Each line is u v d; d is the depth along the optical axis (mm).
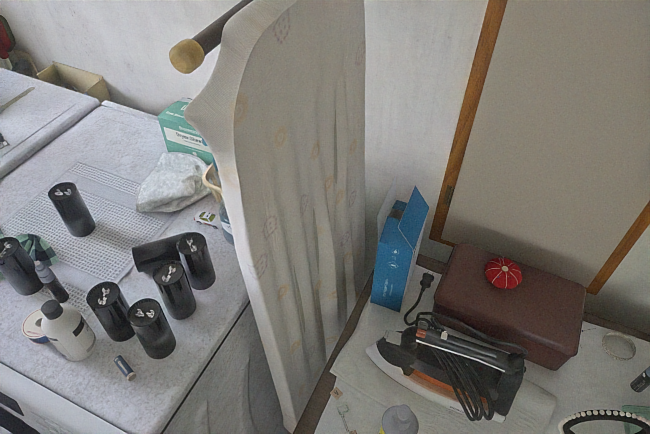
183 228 1037
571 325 999
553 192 1041
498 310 1023
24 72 1664
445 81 1013
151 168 1166
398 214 1100
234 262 976
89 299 794
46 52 1541
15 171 1160
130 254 986
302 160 831
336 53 829
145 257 927
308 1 687
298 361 1124
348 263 1280
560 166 992
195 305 896
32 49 1563
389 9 961
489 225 1182
